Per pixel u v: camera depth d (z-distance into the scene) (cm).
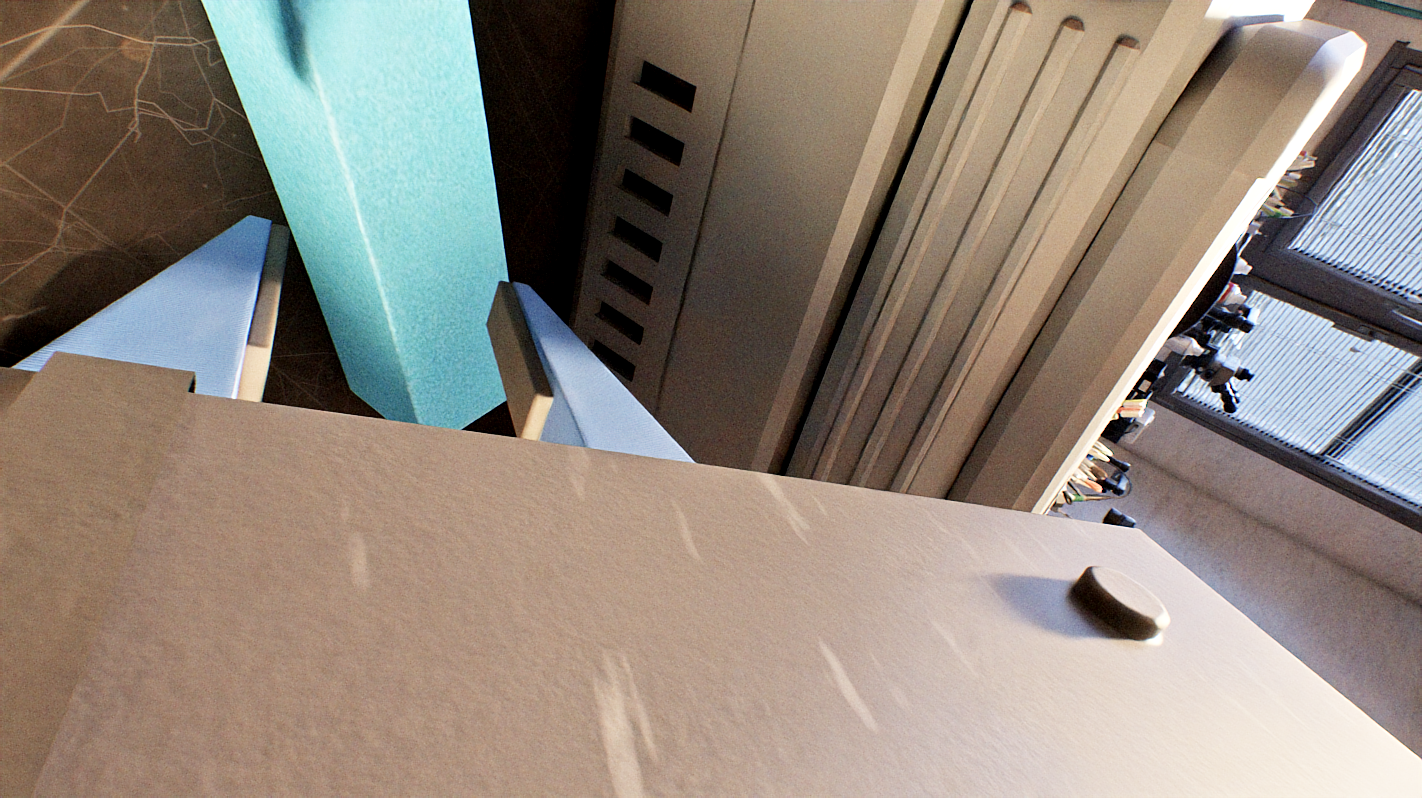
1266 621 393.0
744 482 5.5
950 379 14.7
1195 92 11.9
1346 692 373.0
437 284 14.2
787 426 17.8
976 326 14.0
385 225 12.7
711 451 19.1
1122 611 5.7
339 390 17.1
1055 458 14.6
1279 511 422.4
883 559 5.3
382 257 13.0
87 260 12.3
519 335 10.2
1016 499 15.3
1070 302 13.6
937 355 14.8
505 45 15.9
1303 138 13.5
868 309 15.3
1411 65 298.7
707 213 16.7
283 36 10.8
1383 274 335.5
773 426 17.8
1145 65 11.6
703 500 5.1
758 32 14.7
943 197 13.6
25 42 10.6
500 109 16.5
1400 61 301.6
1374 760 5.6
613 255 18.8
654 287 18.3
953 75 13.1
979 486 15.6
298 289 15.1
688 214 17.0
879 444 16.1
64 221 11.9
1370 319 350.4
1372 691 374.4
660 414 19.7
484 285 15.1
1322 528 413.8
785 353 16.8
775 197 15.7
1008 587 5.7
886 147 14.2
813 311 16.1
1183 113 11.9
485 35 15.4
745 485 5.4
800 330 16.4
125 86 11.6
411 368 14.8
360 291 13.9
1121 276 12.9
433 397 15.6
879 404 15.9
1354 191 328.6
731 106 15.7
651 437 8.7
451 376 15.7
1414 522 384.1
